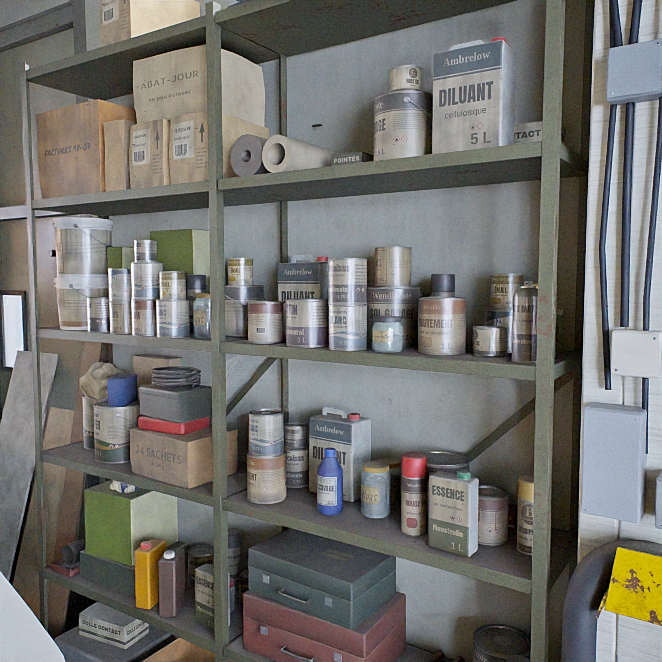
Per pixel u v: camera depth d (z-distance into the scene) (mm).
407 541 1607
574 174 1569
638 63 1210
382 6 1693
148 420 2127
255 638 1907
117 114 2201
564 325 1663
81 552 2388
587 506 1297
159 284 2100
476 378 1805
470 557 1517
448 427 1863
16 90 3073
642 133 1268
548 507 1374
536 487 1378
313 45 1973
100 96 2534
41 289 3068
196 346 1928
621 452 1254
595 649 1293
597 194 1320
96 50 2094
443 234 1833
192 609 2165
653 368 1232
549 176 1322
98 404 2350
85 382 2452
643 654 1329
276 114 2137
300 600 1791
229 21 1791
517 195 1709
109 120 2176
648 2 1249
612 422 1260
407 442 1941
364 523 1724
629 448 1246
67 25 2778
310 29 1847
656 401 1283
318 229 2073
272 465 1868
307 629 1803
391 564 1881
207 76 1829
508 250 1732
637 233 1283
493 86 1408
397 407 1952
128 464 2271
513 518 1671
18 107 3074
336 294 1662
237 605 2191
